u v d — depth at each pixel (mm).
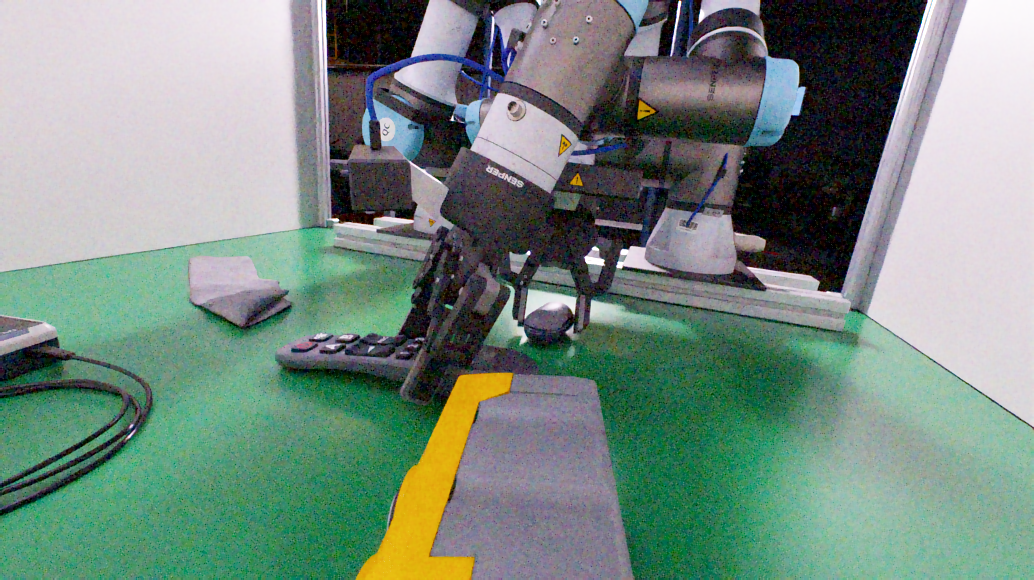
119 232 584
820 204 7174
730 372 394
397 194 217
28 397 270
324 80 857
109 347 340
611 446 273
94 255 562
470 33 546
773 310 553
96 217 557
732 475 256
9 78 465
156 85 597
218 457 233
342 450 247
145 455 230
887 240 599
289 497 211
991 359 394
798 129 10868
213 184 696
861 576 196
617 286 609
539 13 264
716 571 192
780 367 415
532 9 589
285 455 239
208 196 692
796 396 360
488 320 254
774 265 5297
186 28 622
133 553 176
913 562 206
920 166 552
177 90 624
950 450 302
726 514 225
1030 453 307
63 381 277
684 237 587
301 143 851
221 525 193
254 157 758
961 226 461
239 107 717
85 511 194
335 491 217
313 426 266
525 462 131
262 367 330
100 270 519
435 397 310
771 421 318
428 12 529
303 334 394
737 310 566
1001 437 325
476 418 156
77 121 524
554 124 262
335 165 1529
